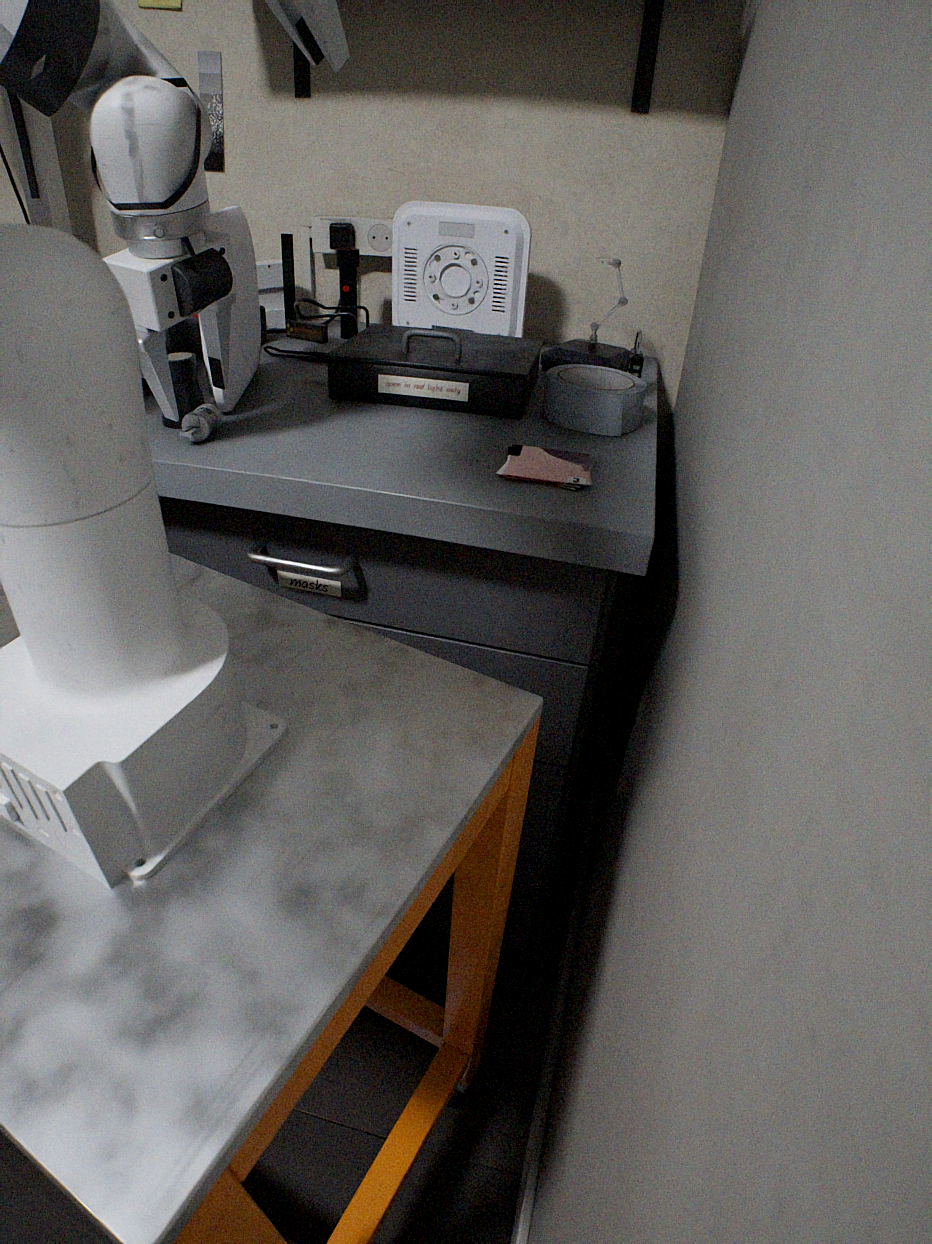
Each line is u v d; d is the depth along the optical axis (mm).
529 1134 828
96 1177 217
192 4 865
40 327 219
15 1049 248
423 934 1078
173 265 491
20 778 288
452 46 837
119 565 285
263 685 446
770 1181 164
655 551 974
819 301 288
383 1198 612
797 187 358
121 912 305
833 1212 131
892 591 175
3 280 211
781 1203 154
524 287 892
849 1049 143
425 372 716
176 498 617
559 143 881
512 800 471
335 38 382
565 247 962
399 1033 942
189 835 344
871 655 183
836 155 283
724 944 263
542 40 811
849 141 264
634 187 893
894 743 158
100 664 302
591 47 804
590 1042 580
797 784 223
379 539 642
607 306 997
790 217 369
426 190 956
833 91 300
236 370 680
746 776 289
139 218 457
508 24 808
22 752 285
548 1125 755
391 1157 644
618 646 1342
